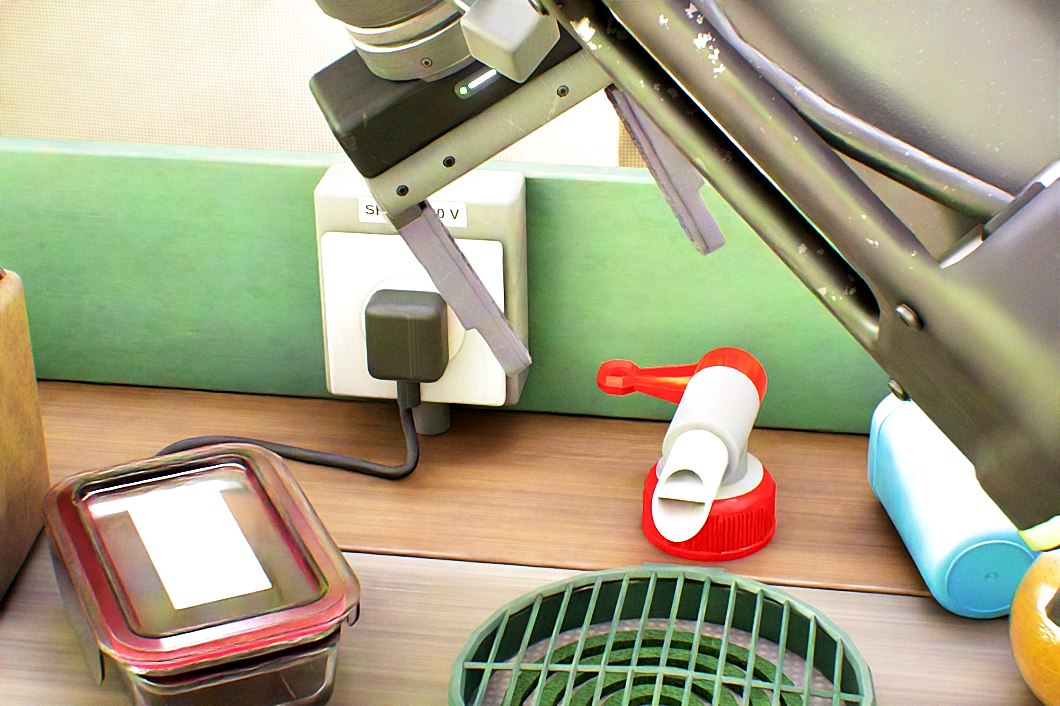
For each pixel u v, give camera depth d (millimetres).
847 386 1041
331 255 1002
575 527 981
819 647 867
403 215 837
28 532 947
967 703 859
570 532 977
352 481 1021
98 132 1337
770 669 860
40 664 892
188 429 1068
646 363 1053
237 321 1080
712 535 949
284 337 1079
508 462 1034
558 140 1289
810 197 346
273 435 1061
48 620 920
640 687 850
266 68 1293
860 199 340
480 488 1013
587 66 816
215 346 1088
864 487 1009
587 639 880
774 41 365
